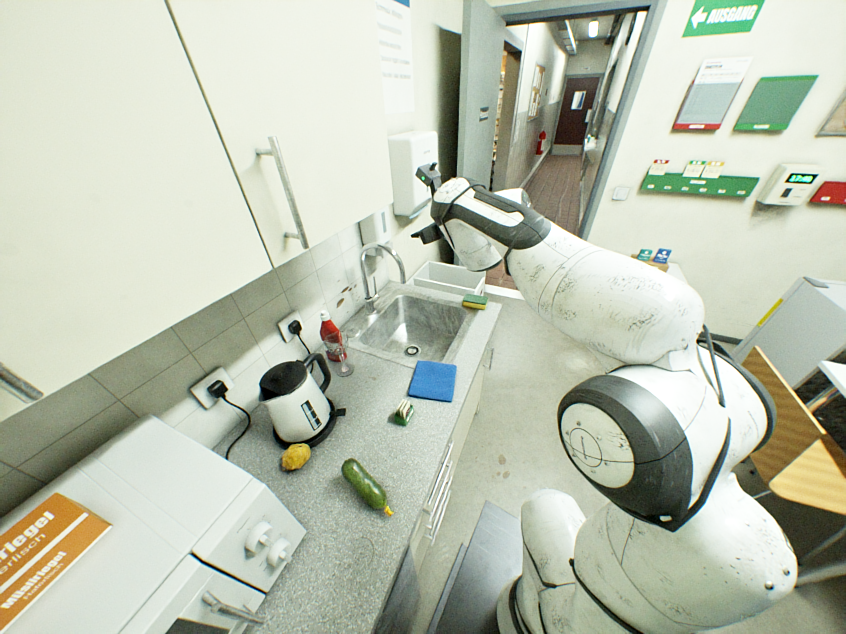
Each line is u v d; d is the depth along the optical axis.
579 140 9.422
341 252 1.129
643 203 2.069
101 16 0.261
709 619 0.235
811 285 1.493
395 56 1.164
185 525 0.440
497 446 1.710
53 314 0.276
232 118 0.378
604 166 2.031
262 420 0.883
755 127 1.629
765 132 1.649
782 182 1.659
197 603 0.416
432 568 1.274
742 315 2.213
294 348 1.017
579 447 0.245
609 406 0.229
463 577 0.670
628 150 1.938
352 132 0.586
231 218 0.407
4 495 0.483
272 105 0.423
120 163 0.294
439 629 0.605
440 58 1.505
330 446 0.812
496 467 1.614
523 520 0.474
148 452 0.534
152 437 0.558
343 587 0.576
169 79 0.313
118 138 0.288
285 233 0.492
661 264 2.047
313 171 0.519
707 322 2.342
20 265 0.252
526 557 0.455
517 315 2.721
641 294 0.259
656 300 0.250
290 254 0.515
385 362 1.065
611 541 0.294
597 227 2.278
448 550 1.323
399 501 0.697
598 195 2.150
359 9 0.529
